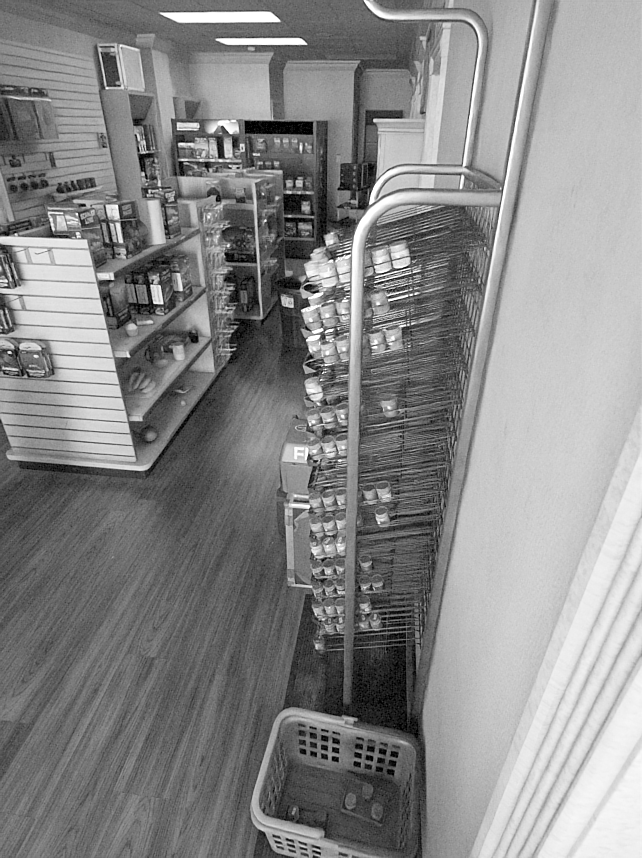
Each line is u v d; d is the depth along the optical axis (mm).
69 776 1620
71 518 2669
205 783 1608
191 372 3945
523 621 652
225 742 1714
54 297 2439
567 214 599
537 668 588
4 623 2109
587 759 402
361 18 5264
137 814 1534
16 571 2352
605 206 494
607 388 460
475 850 699
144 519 2669
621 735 368
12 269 2336
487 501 904
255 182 4531
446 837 1053
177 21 5569
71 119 5387
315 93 9255
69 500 2795
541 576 597
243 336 4964
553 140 674
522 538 682
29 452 2966
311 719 1554
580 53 595
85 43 5563
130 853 1452
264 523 2653
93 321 2477
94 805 1552
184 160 7239
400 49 7425
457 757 1001
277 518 2477
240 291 5428
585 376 512
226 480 2967
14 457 2947
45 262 2351
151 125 6488
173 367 3310
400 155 4008
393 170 1335
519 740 548
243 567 2389
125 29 6084
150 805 1554
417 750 1451
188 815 1533
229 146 7123
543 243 685
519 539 695
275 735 1482
